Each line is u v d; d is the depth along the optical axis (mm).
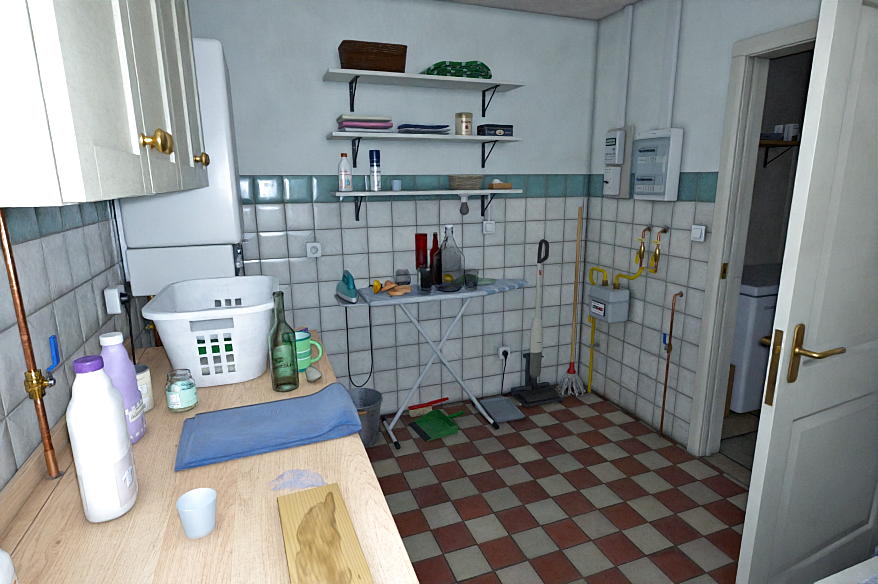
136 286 1739
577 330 3575
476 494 2360
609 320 3018
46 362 1087
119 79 649
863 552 1811
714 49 2369
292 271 2773
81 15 518
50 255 1158
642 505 2270
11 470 908
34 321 1050
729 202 2364
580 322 3570
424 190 2801
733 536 2070
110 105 596
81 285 1338
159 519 863
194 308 1725
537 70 3047
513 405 3248
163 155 915
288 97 2582
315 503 874
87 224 1430
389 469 2565
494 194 2929
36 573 745
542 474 2513
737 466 2571
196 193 1746
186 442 1083
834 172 1269
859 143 1280
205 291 1746
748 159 2341
